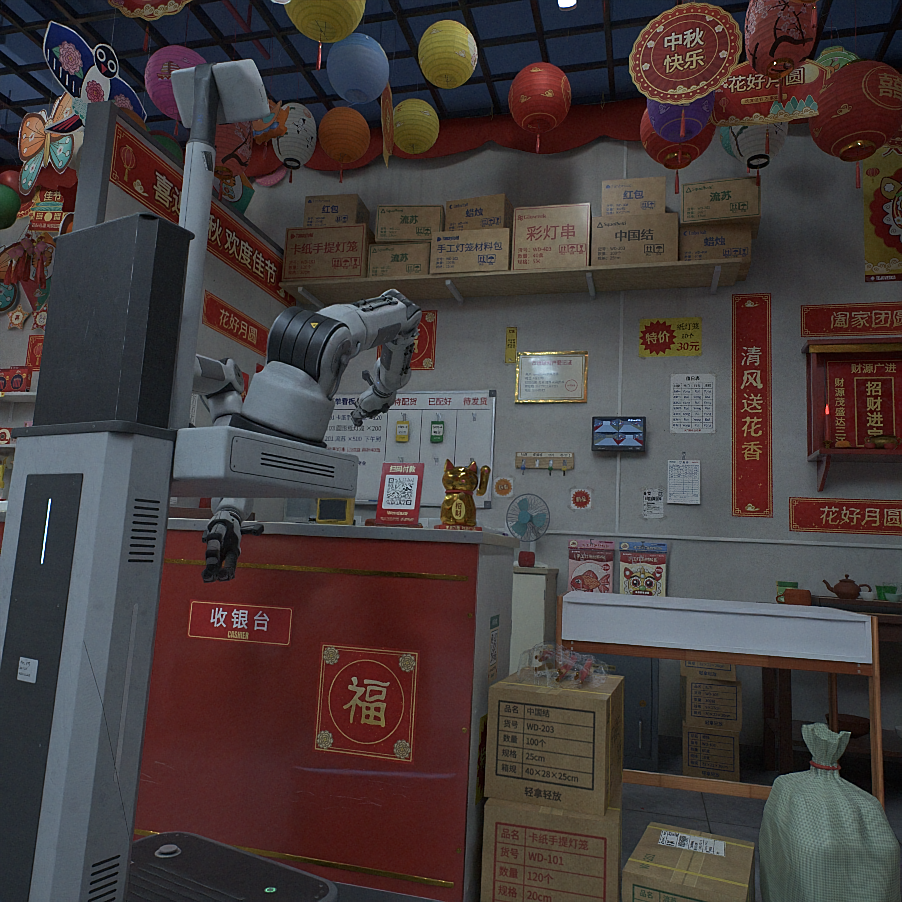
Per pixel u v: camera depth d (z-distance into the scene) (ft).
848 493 11.052
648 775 7.057
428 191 13.602
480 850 5.974
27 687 3.496
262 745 5.960
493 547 6.310
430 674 5.693
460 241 12.138
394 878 5.537
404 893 5.503
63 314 3.912
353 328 4.343
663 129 8.698
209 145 4.442
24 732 3.456
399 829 5.581
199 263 4.351
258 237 12.408
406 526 6.476
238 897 4.131
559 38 13.372
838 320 11.440
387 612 5.854
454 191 13.466
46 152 12.248
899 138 10.162
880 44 11.319
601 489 11.994
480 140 13.216
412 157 13.437
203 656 6.212
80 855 3.250
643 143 9.900
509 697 5.721
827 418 11.053
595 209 12.722
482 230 12.075
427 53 9.780
